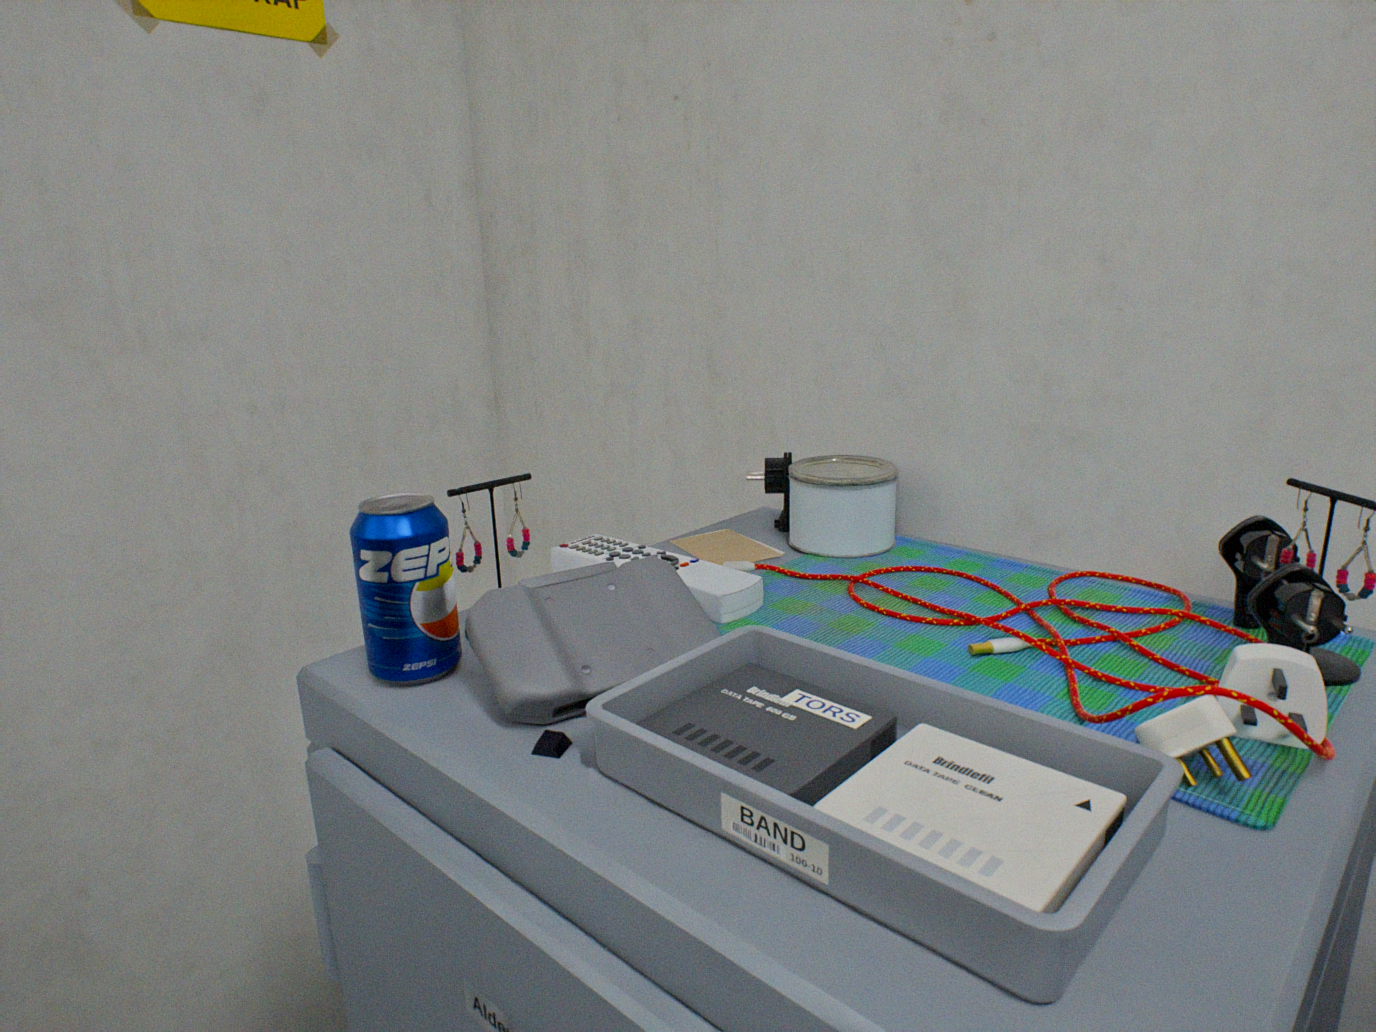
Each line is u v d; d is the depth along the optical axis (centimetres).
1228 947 35.3
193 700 108.1
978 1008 32.8
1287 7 60.0
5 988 98.5
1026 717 45.4
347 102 109.8
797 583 75.1
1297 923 36.4
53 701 97.3
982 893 32.9
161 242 97.6
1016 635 60.6
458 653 61.0
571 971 40.9
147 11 93.0
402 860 51.5
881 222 83.8
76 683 98.6
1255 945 35.3
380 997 58.9
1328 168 60.4
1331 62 59.1
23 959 99.3
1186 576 72.2
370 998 60.3
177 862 109.9
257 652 112.9
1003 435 80.1
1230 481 68.5
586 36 104.3
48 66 88.0
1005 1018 32.3
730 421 102.0
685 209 99.7
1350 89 58.7
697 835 43.2
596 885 41.9
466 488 63.4
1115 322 71.7
